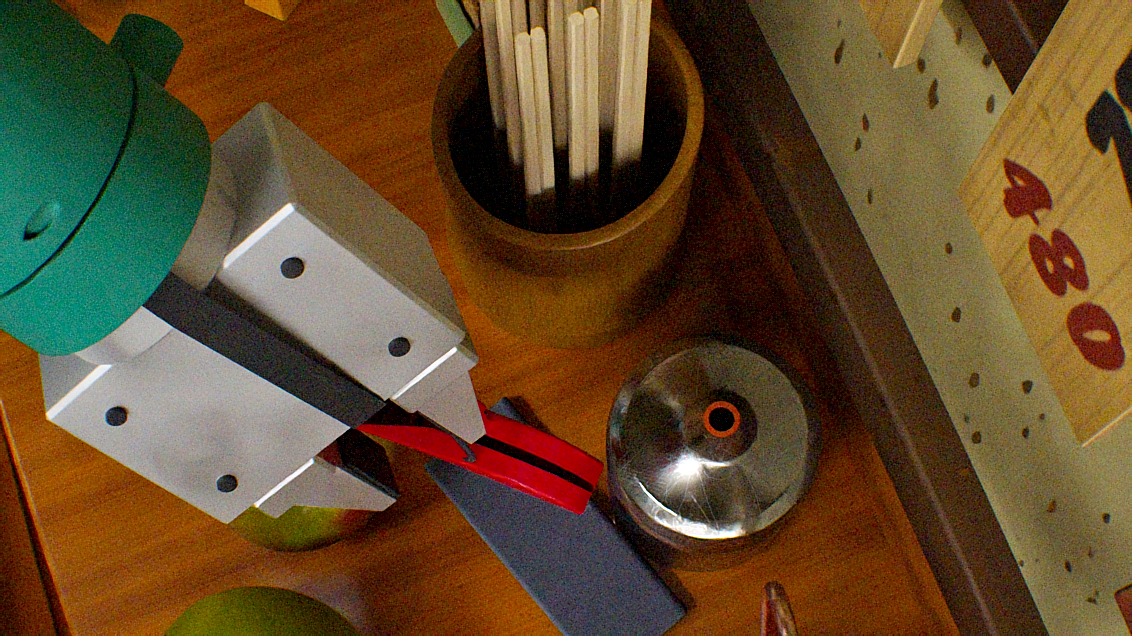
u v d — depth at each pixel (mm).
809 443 597
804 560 668
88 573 668
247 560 670
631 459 595
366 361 457
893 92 512
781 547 670
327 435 471
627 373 691
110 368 429
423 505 676
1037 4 363
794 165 610
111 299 397
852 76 544
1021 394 502
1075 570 510
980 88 443
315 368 447
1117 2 287
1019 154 355
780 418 594
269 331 439
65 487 679
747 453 586
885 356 589
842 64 549
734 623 661
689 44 661
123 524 674
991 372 522
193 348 434
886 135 534
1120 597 365
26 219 374
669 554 639
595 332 668
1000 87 429
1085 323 353
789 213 614
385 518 675
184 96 730
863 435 641
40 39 371
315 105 728
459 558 670
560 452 527
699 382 596
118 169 386
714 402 578
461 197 585
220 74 733
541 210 606
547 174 576
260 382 450
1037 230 361
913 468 581
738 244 707
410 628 661
